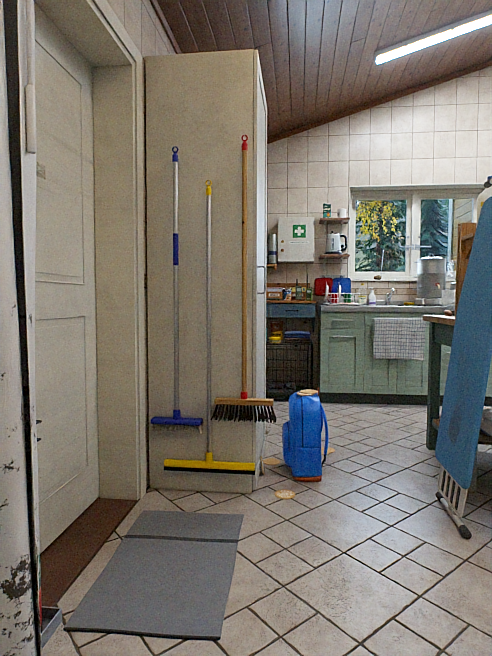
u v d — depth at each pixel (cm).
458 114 424.5
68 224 176.4
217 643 119.8
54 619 103.0
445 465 192.2
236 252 206.7
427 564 155.7
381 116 432.9
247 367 209.2
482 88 420.6
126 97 194.3
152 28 218.7
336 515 191.5
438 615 130.1
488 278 172.5
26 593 75.2
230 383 210.6
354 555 161.3
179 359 212.9
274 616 129.8
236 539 170.9
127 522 184.8
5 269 71.6
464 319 191.9
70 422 179.4
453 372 196.9
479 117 422.4
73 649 117.0
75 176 181.4
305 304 420.5
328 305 396.3
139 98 199.2
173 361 213.3
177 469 211.3
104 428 204.3
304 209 446.7
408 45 334.4
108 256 199.4
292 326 454.8
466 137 424.8
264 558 159.6
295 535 175.1
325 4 264.1
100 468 205.7
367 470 242.5
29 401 86.7
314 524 183.8
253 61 201.6
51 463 165.6
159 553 161.2
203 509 196.7
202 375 212.0
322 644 119.1
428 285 407.8
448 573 150.8
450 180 428.8
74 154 180.4
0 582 71.8
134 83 195.8
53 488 167.6
